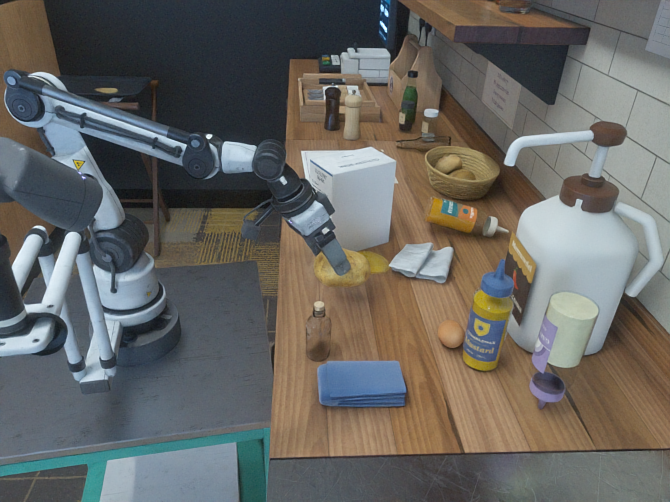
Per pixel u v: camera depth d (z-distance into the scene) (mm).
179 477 1317
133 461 1352
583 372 848
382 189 1095
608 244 776
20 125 2410
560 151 1141
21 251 605
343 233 1095
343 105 1863
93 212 434
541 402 771
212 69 2848
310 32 2780
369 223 1121
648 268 783
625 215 777
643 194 869
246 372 947
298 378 817
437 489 663
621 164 928
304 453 702
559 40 1030
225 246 2878
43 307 473
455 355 872
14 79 716
